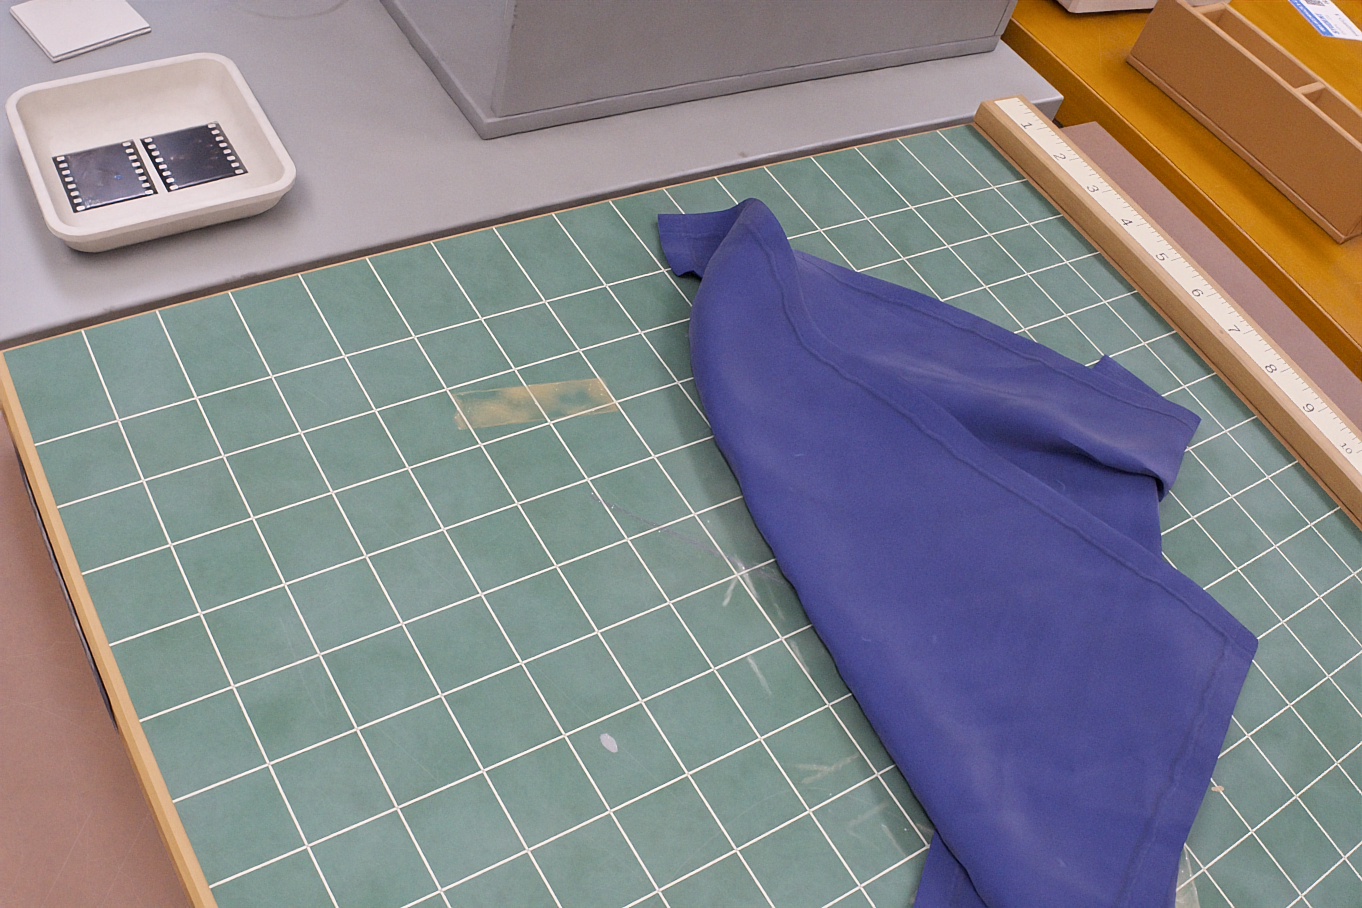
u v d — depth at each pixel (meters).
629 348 0.457
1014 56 0.736
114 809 0.354
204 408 0.399
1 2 0.567
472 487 0.404
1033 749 0.384
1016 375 0.493
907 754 0.367
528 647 0.373
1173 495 0.475
